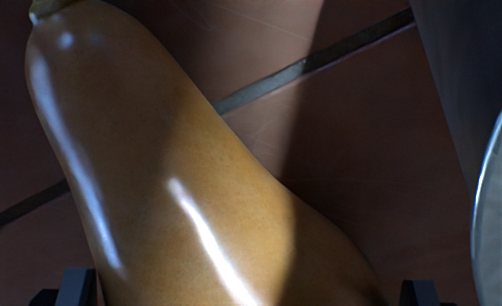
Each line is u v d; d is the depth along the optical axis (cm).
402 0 22.0
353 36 22.8
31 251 27.4
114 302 21.8
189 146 21.0
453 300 27.0
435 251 26.1
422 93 23.4
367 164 24.7
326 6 22.3
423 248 26.0
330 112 23.9
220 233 20.8
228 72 23.5
